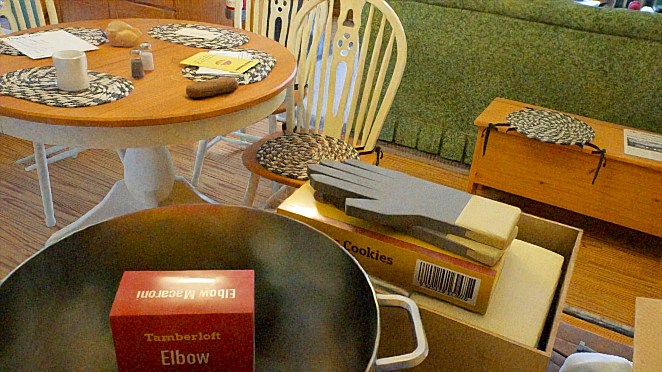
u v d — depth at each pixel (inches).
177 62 72.97
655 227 87.55
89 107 58.23
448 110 116.68
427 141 120.98
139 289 15.69
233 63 72.03
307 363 22.92
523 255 24.68
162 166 79.89
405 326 21.20
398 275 21.99
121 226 19.85
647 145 88.89
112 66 69.89
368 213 21.68
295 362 23.43
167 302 15.31
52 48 73.65
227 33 86.14
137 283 15.91
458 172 115.61
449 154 119.21
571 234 25.99
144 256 20.93
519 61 103.23
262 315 23.07
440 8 105.96
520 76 104.83
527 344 20.15
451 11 105.20
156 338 15.27
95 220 83.08
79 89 61.20
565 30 97.14
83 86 61.46
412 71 116.11
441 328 20.40
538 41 100.03
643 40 92.12
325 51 80.67
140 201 82.27
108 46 76.98
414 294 22.15
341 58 80.04
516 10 98.93
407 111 121.53
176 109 59.33
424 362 21.53
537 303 22.07
